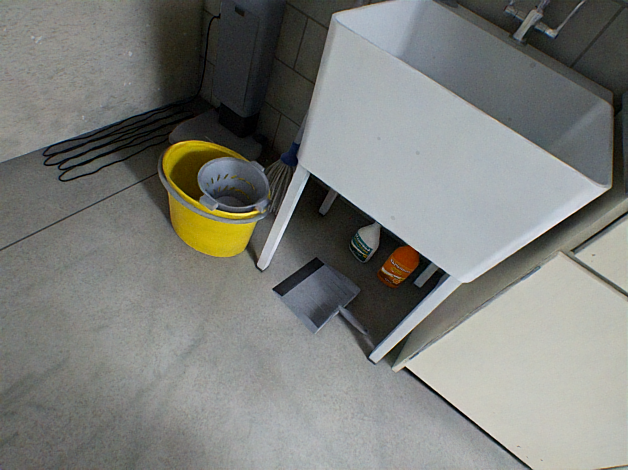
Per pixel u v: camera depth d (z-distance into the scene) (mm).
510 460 1150
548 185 597
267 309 1217
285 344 1160
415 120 666
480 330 891
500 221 681
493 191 656
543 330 792
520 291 774
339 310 1247
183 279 1191
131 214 1284
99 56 1301
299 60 1410
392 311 1370
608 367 752
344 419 1072
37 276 1058
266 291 1258
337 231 1541
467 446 1135
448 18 960
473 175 661
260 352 1120
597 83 953
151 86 1573
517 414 972
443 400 1207
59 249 1127
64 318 1011
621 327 693
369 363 1209
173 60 1582
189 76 1718
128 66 1421
